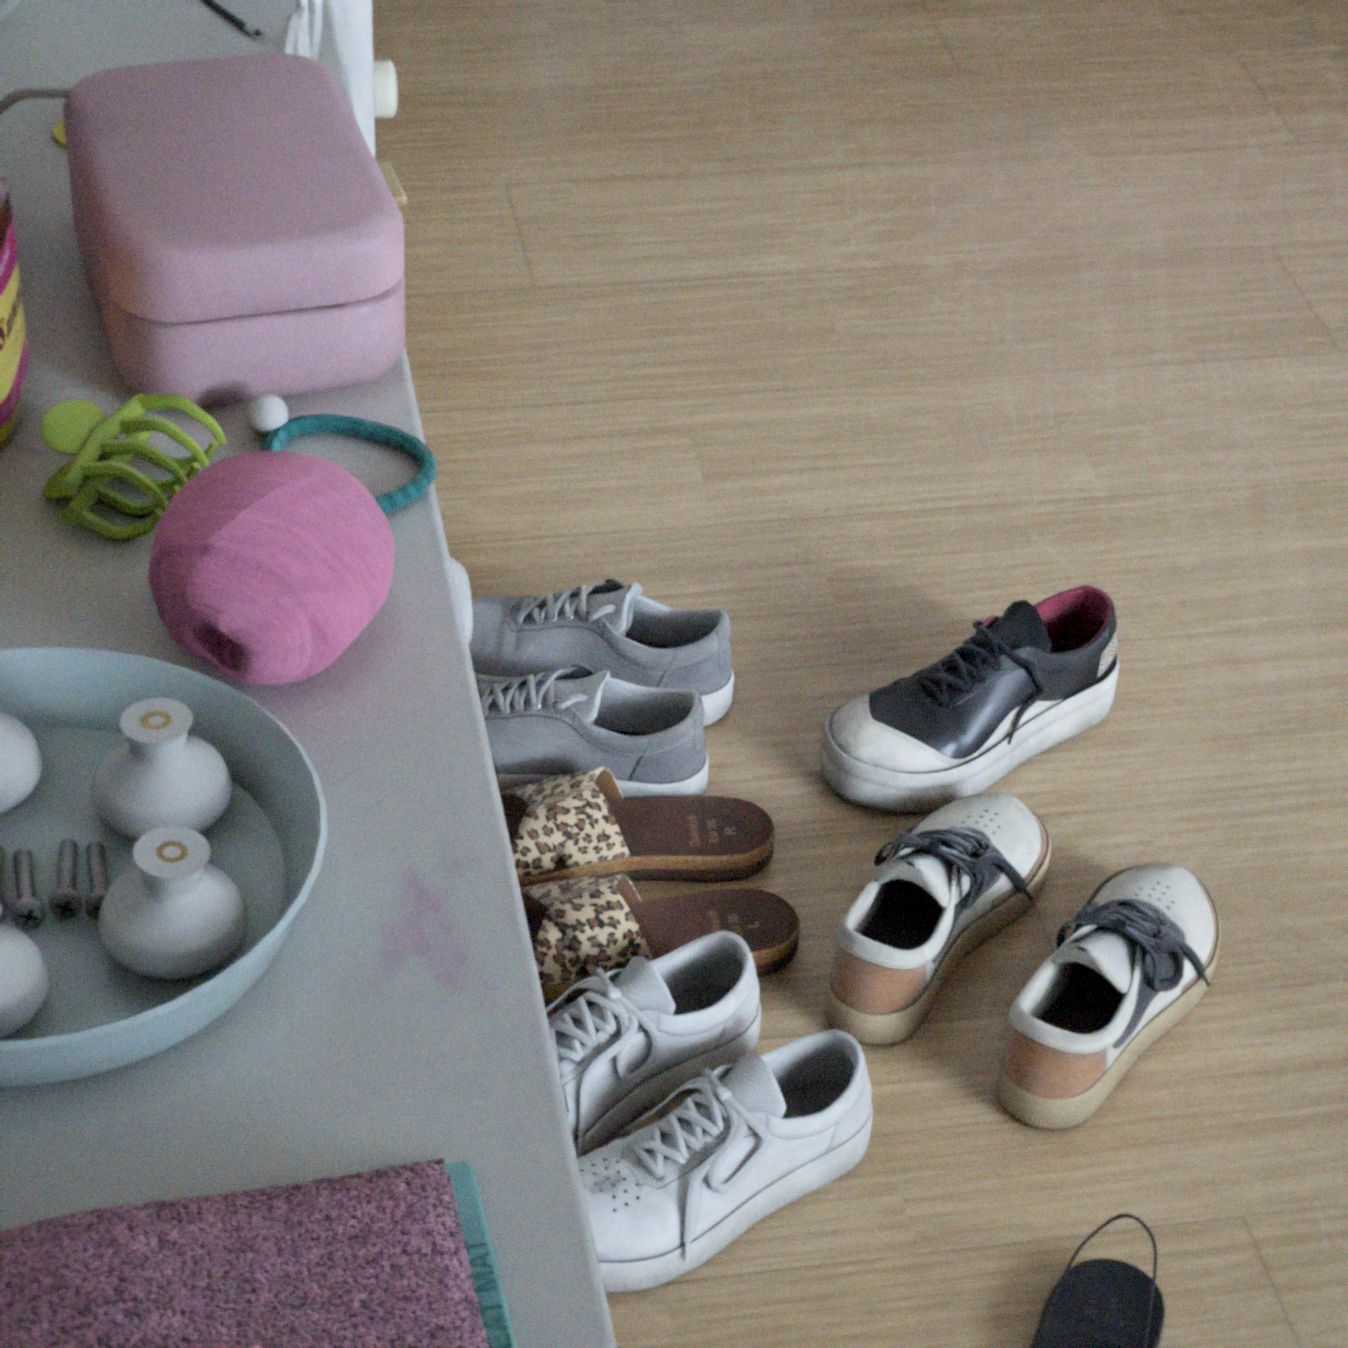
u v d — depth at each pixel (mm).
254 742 718
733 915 1999
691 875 2048
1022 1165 1858
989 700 2116
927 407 2547
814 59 3062
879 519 2411
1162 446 2514
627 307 2656
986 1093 1906
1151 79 3059
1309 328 2678
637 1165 1771
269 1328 578
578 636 2166
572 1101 1820
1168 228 2813
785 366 2589
